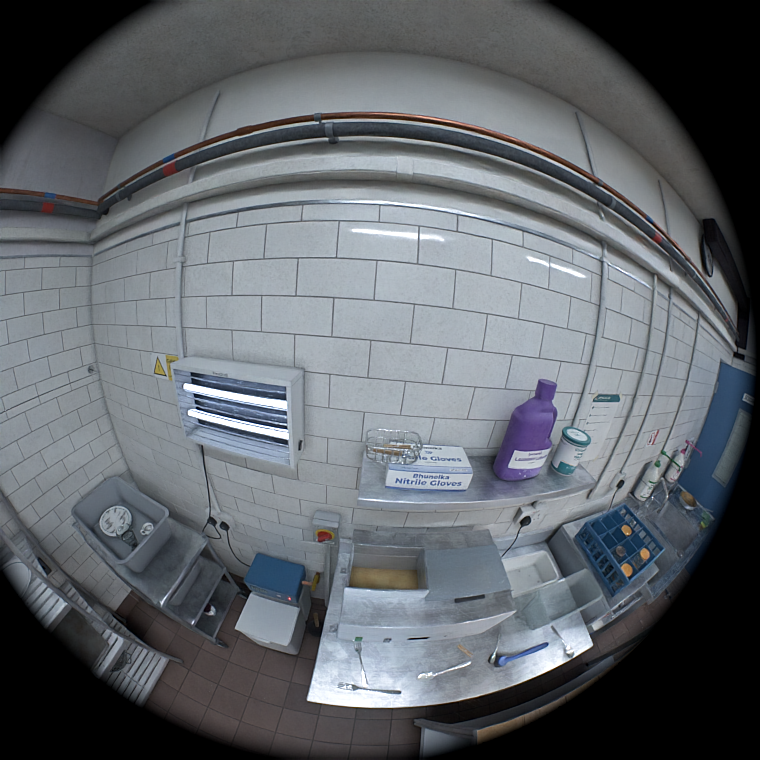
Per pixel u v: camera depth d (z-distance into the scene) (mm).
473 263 519
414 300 561
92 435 728
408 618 361
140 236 599
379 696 192
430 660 306
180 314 640
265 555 910
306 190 526
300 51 346
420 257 534
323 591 979
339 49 347
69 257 519
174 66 247
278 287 594
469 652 298
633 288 422
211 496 818
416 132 393
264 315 616
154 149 510
